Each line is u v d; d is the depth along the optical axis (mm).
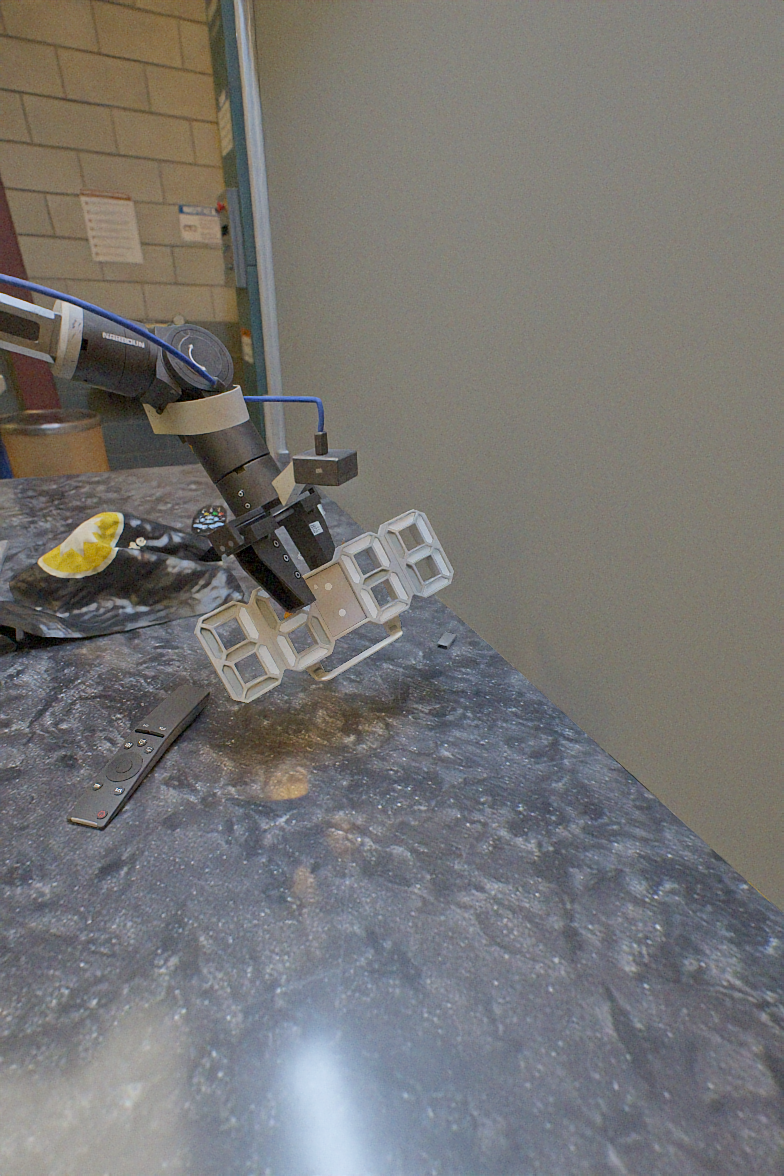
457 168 609
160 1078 319
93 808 471
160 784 505
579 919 403
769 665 387
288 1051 331
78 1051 330
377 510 991
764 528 373
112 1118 304
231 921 397
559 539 560
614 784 516
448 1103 312
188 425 470
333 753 543
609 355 464
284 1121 304
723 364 379
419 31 630
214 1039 335
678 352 408
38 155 3022
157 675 648
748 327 361
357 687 636
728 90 350
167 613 769
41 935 387
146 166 3220
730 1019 352
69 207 3156
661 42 383
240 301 2864
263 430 2969
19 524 1055
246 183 2492
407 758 539
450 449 724
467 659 690
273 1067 324
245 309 2795
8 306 383
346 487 1120
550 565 580
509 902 413
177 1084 317
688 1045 339
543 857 447
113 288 3387
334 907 407
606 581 512
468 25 555
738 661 407
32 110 2946
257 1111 307
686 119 376
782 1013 356
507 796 501
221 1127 302
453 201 625
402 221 735
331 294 1010
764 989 367
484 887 423
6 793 494
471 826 471
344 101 829
